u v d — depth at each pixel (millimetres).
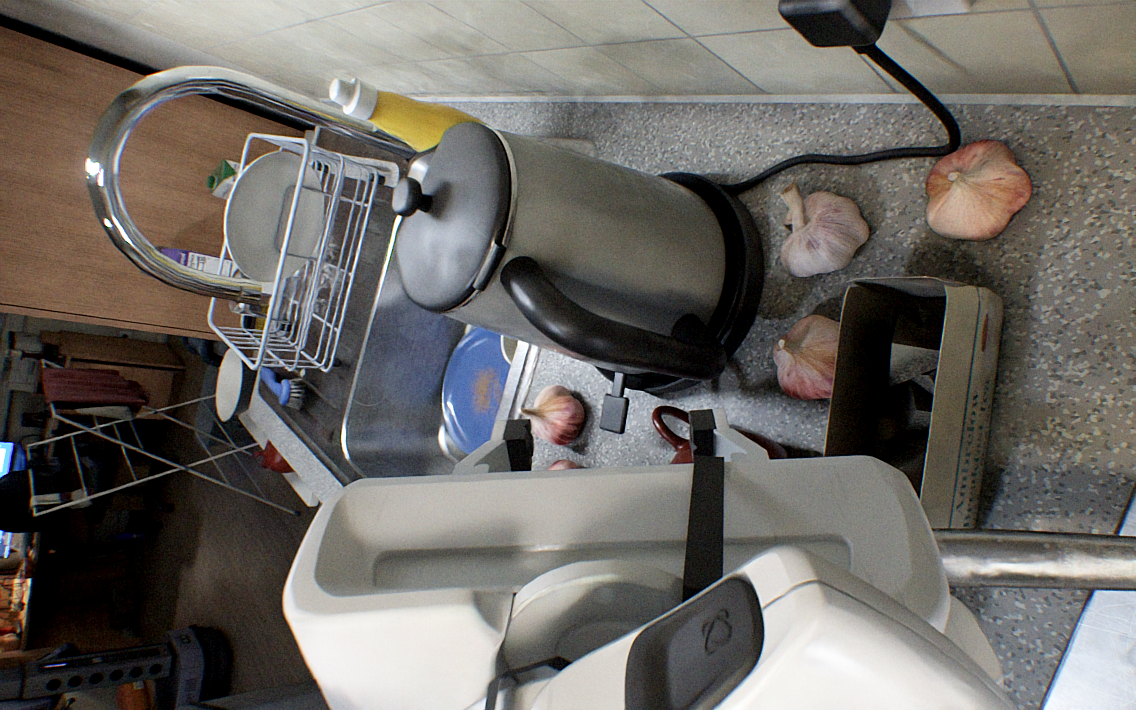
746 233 479
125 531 5813
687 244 450
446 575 202
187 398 4922
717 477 222
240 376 1699
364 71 838
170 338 5525
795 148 484
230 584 3794
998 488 366
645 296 436
